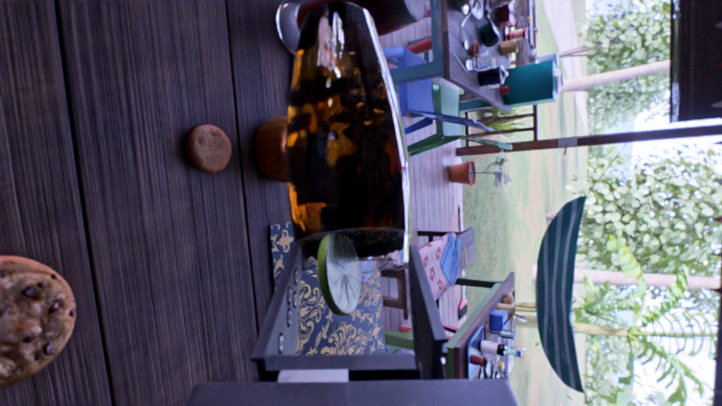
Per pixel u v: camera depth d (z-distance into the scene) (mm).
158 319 335
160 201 336
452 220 3792
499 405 103
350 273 195
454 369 1689
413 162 2974
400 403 104
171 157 344
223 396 107
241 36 411
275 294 151
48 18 263
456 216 3900
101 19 293
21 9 250
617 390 5173
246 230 423
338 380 116
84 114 284
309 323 511
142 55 321
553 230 3492
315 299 521
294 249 188
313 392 108
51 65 265
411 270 182
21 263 245
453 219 3804
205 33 373
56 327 260
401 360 124
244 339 418
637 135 3014
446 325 2853
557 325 3546
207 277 378
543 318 3671
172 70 344
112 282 302
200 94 369
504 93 2312
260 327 438
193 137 356
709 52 2728
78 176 283
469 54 1763
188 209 359
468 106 2688
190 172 361
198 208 369
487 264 5039
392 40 2656
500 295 2377
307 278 506
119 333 307
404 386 110
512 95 2394
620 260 4655
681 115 2866
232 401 105
